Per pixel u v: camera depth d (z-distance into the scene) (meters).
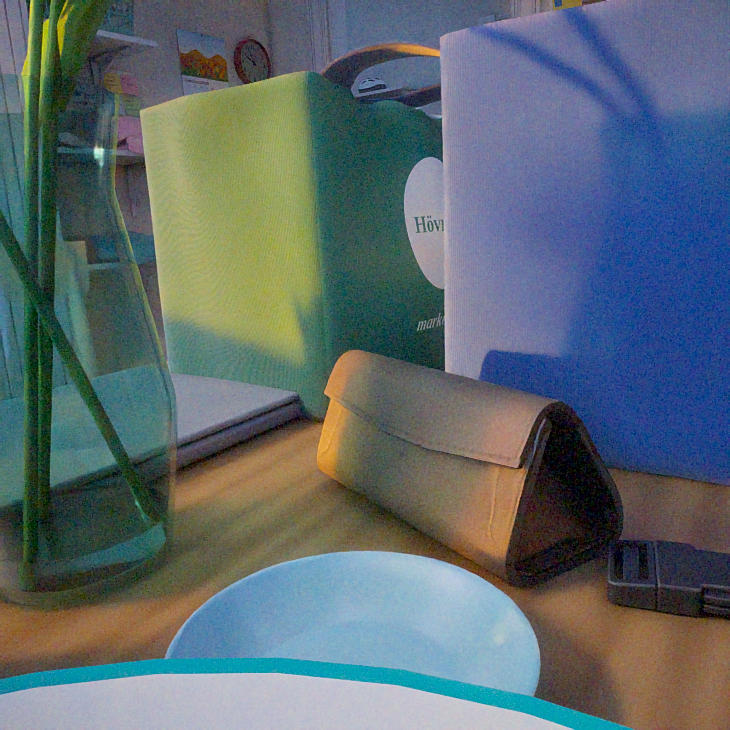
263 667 0.104
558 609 0.259
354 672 0.101
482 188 0.393
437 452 0.307
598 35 0.345
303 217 0.483
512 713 0.093
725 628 0.241
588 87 0.354
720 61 0.323
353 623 0.252
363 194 0.519
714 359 0.345
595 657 0.230
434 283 0.581
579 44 0.351
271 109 0.483
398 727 0.098
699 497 0.348
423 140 0.581
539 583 0.277
